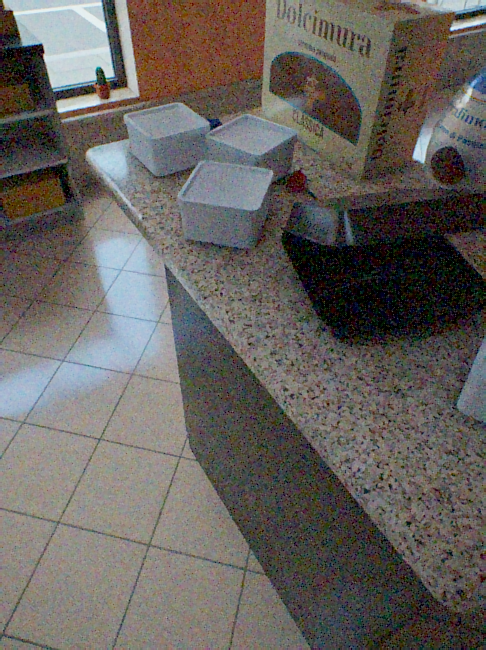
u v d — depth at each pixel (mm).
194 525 1493
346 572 846
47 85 2118
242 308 602
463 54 3993
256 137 795
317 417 490
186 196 664
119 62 2758
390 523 422
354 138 803
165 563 1415
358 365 539
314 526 897
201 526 1491
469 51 4010
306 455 801
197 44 2764
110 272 2349
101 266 2382
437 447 468
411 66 721
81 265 2384
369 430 480
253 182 693
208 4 2661
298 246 678
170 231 717
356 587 832
